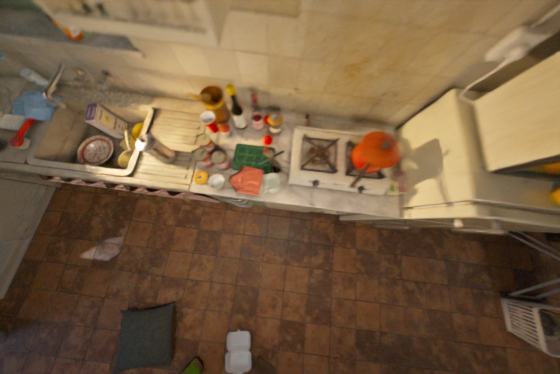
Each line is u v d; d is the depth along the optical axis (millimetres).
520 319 1415
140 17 575
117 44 699
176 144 899
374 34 539
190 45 650
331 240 1635
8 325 1377
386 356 1414
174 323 1420
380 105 831
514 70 602
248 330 1426
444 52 565
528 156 473
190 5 431
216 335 1409
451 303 1533
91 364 1332
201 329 1419
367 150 669
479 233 549
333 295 1515
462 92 638
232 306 1467
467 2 443
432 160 717
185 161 876
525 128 486
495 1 435
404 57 597
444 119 686
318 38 571
